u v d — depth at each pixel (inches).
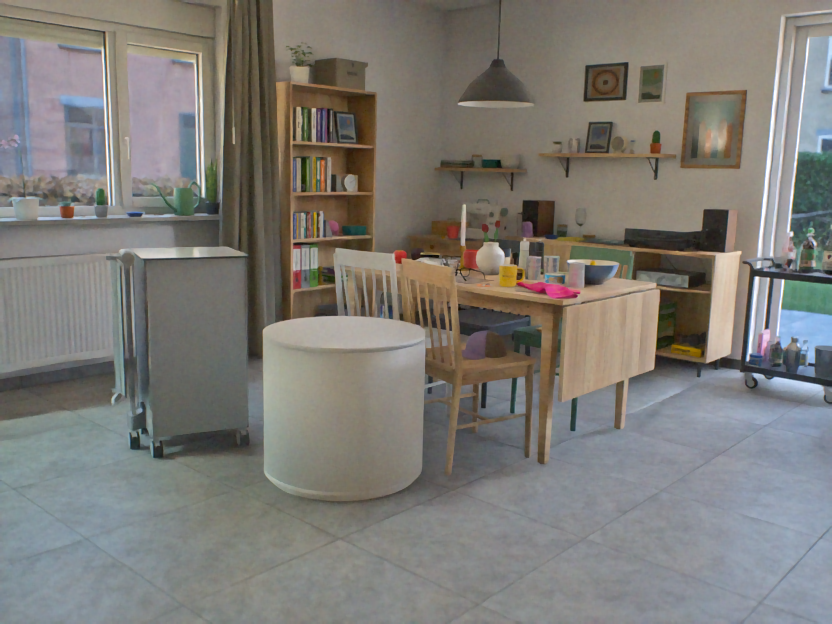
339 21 229.97
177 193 194.51
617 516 117.50
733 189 206.32
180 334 134.85
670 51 213.30
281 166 210.72
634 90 221.36
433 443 147.19
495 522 114.43
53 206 181.14
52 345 176.21
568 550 106.43
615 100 225.33
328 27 227.27
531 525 113.75
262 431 151.47
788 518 118.35
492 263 157.04
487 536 109.93
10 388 174.58
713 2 204.34
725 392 187.86
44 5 172.04
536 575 99.55
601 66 226.49
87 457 135.71
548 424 136.56
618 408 157.38
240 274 137.84
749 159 202.78
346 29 232.32
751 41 199.22
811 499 125.69
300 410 118.11
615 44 223.58
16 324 169.80
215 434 149.09
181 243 201.52
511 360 136.61
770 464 140.80
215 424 140.26
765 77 197.97
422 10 254.71
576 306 130.21
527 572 100.25
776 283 207.12
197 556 102.19
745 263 188.51
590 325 134.49
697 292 197.85
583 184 235.34
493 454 142.21
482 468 135.30
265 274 207.01
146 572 97.84
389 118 250.26
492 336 138.67
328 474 118.66
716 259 194.02
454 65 262.25
